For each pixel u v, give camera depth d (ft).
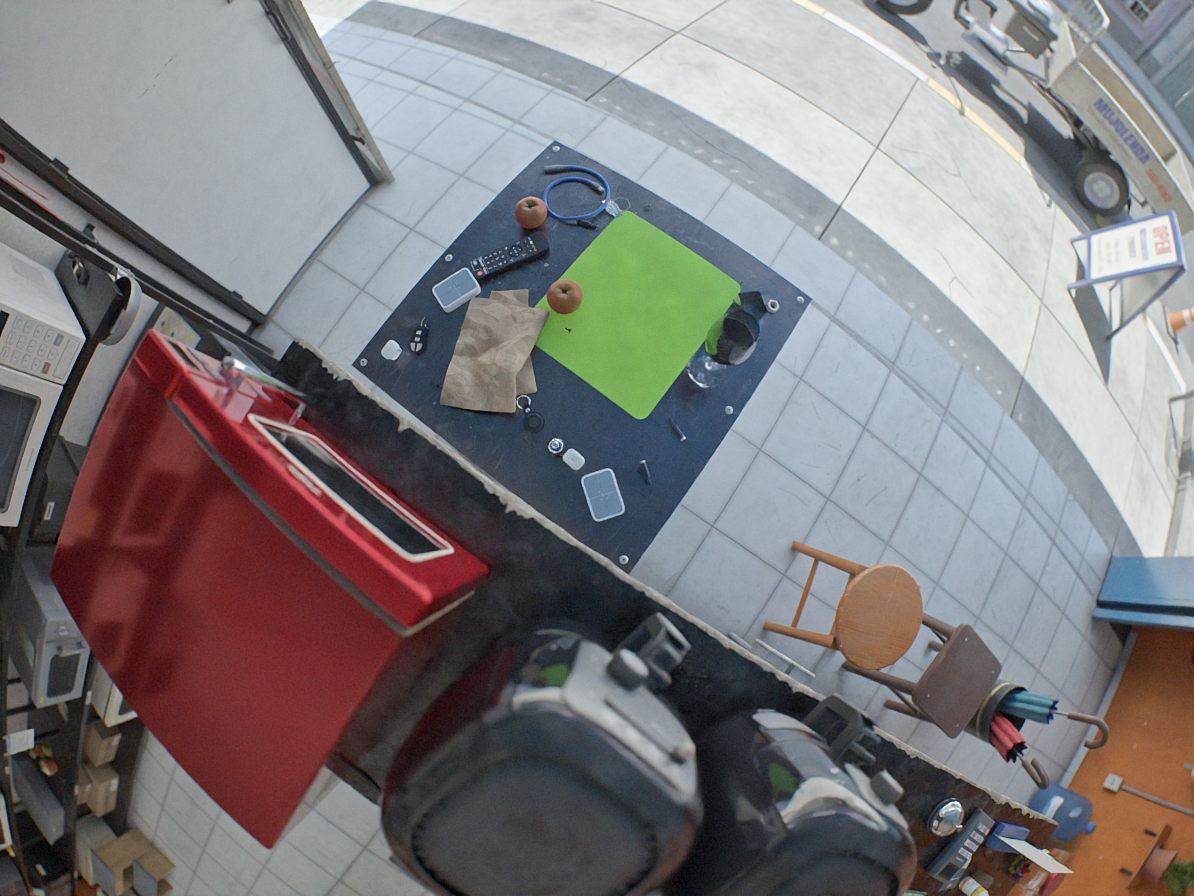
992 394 5.611
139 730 4.643
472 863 0.992
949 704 3.659
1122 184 4.862
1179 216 3.814
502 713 1.115
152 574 1.241
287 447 1.843
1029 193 6.203
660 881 1.013
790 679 2.097
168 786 4.750
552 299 2.948
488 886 0.981
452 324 3.135
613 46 6.428
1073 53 3.707
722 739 1.748
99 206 2.522
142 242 3.249
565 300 2.933
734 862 1.112
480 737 1.083
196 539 1.260
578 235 3.223
